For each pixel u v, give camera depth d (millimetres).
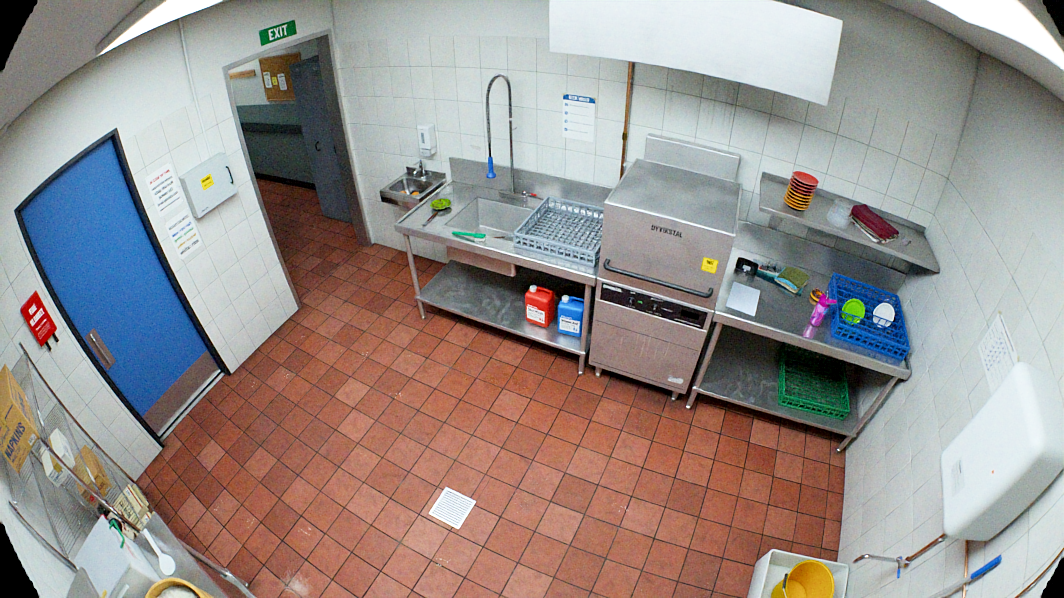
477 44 2637
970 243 1480
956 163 1664
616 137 2674
